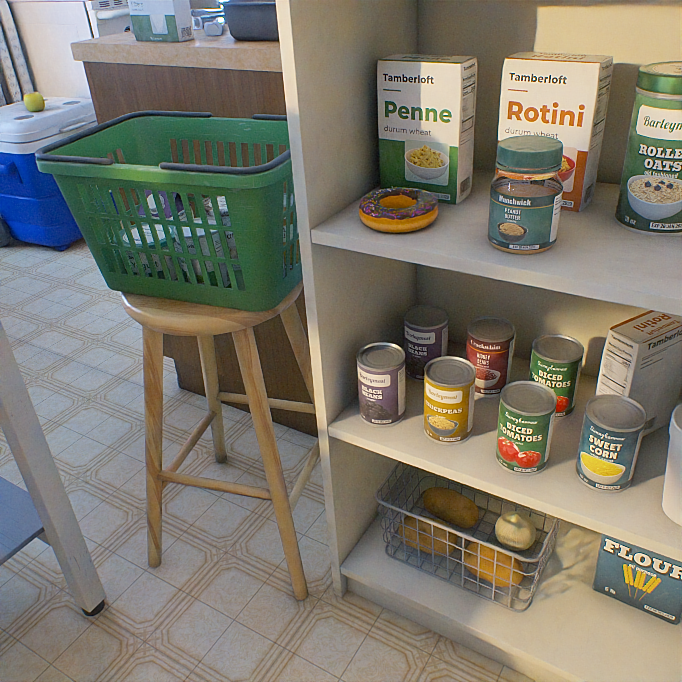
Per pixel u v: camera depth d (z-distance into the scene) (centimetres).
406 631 120.5
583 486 90.8
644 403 94.0
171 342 181.3
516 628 109.9
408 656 116.3
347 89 87.1
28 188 263.8
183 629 123.5
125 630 124.0
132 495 154.2
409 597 116.2
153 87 139.8
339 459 111.7
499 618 111.7
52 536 115.8
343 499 117.0
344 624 122.4
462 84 83.5
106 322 225.6
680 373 95.7
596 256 75.6
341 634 120.7
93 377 197.3
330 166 87.9
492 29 94.0
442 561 122.3
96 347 211.9
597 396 89.6
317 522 143.9
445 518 127.0
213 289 101.6
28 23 287.1
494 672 113.0
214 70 129.2
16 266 270.0
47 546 142.6
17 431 102.2
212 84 131.2
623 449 85.4
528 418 87.9
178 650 119.9
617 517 85.9
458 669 113.8
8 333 223.1
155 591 131.1
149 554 134.3
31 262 272.6
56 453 168.6
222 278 99.8
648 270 72.0
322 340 97.2
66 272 262.2
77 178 97.5
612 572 110.3
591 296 71.2
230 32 131.0
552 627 109.7
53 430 176.7
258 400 110.7
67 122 263.7
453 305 120.3
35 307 238.1
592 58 79.7
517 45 93.3
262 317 103.9
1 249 286.4
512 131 87.0
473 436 101.0
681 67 74.6
